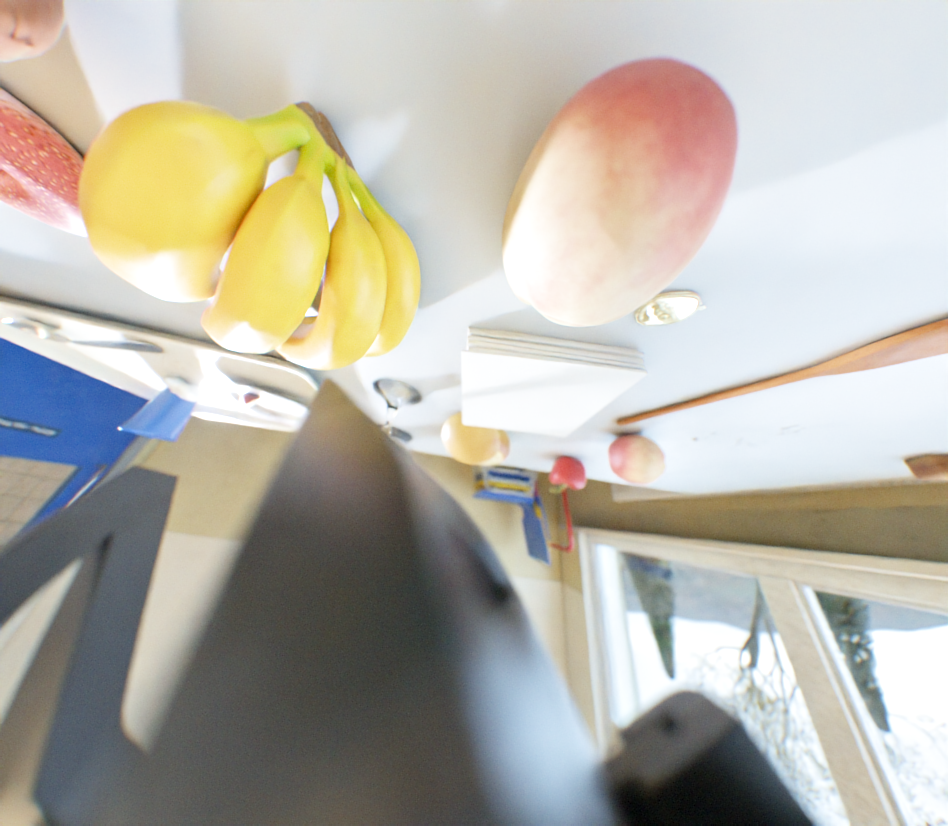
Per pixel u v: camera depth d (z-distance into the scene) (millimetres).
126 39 83
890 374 187
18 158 101
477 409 283
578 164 61
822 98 79
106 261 86
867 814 482
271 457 1809
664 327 174
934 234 106
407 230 134
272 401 404
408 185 115
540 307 95
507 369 201
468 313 184
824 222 108
